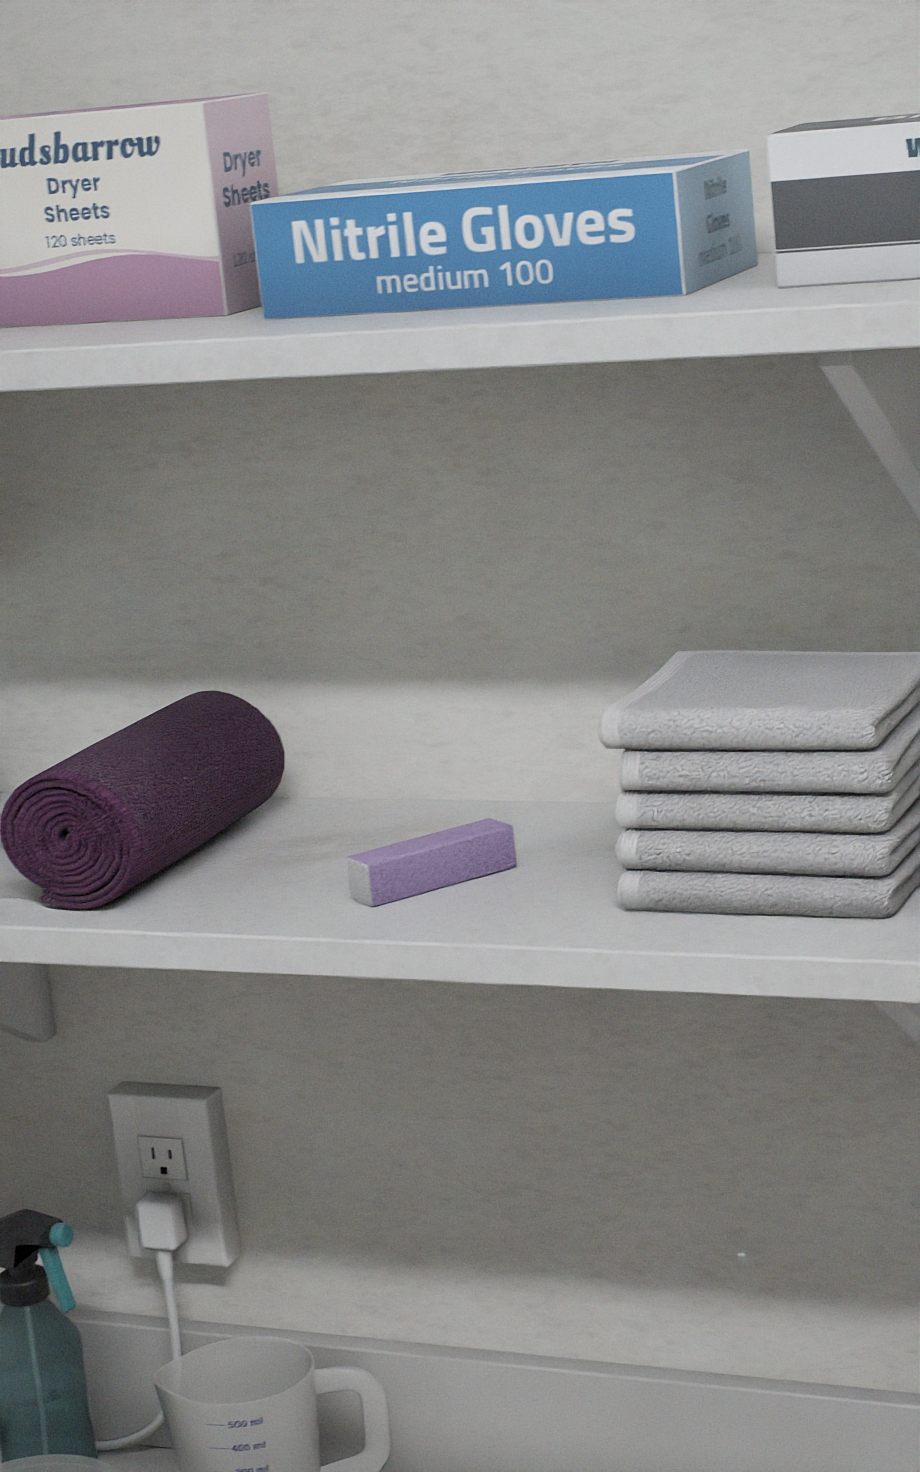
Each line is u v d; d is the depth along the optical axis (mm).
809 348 1350
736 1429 1794
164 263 1587
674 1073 1770
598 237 1450
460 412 1714
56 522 1845
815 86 1581
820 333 1346
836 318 1341
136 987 1912
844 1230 1752
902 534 1626
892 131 1390
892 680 1511
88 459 1824
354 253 1505
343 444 1750
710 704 1495
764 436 1644
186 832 1659
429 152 1680
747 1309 1792
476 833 1611
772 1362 1794
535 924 1525
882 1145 1727
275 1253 1923
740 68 1595
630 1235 1812
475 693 1758
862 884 1472
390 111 1683
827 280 1420
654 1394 1811
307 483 1767
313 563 1779
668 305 1408
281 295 1528
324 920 1569
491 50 1649
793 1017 1729
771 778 1473
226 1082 1903
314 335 1450
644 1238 1808
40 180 1609
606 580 1705
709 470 1662
